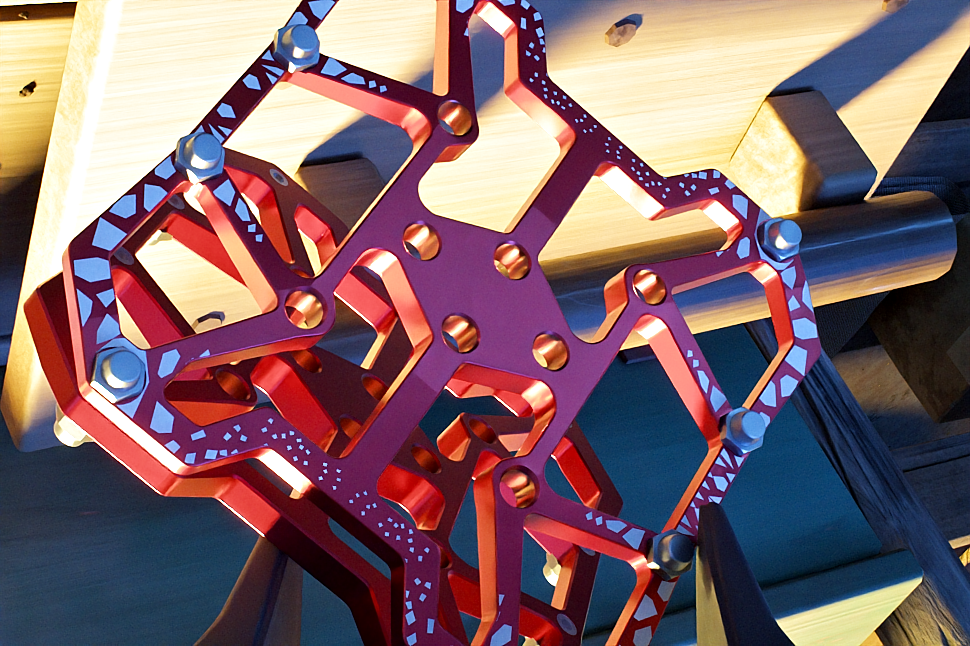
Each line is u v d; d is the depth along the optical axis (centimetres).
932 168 208.5
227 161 31.9
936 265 51.7
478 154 48.5
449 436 31.1
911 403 321.7
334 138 45.4
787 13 49.6
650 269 28.4
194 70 41.2
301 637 56.7
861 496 85.8
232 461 24.9
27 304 25.5
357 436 25.7
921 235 51.0
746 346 71.8
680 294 47.2
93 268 24.7
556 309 27.4
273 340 25.3
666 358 28.4
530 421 32.6
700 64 49.7
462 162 48.5
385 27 42.9
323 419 28.3
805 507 67.5
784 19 49.8
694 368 28.2
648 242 48.1
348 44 42.8
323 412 28.3
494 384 27.0
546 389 26.9
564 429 26.7
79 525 56.4
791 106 52.0
